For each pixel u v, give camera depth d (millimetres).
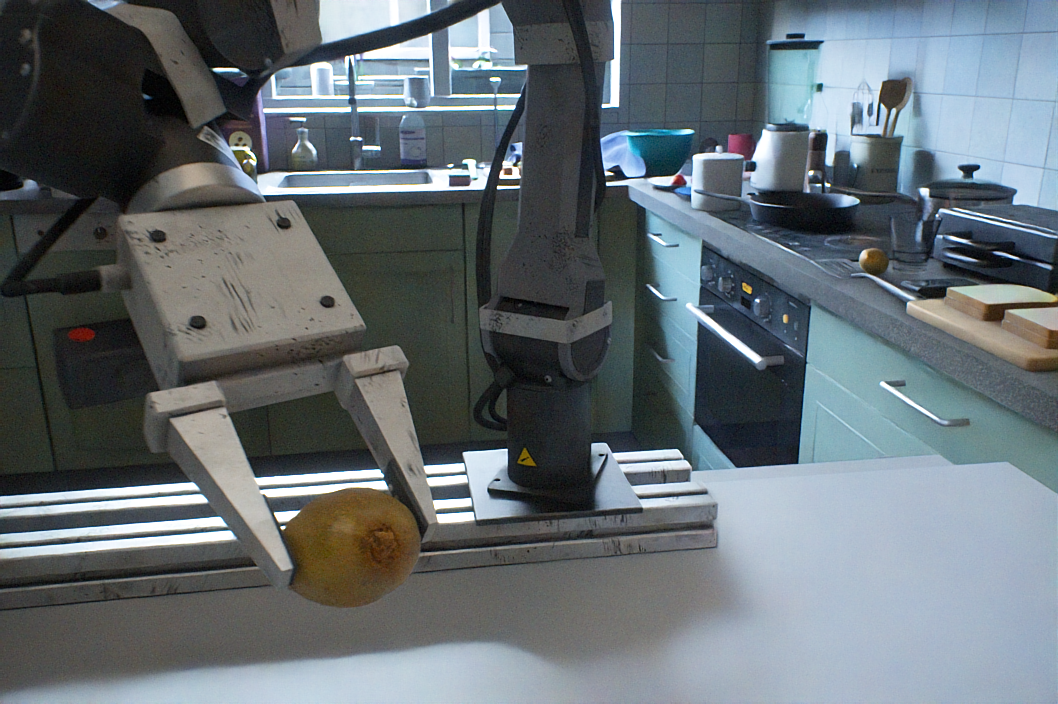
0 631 659
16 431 2747
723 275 2159
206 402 354
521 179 713
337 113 3165
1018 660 620
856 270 1646
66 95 381
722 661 618
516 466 751
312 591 334
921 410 1318
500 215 2788
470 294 2844
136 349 434
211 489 343
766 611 673
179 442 349
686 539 751
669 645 635
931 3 2307
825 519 804
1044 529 787
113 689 597
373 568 331
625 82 3300
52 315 2667
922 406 1325
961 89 2206
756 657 622
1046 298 1301
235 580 703
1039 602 684
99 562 683
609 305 728
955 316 1309
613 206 2836
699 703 579
